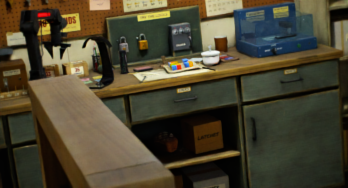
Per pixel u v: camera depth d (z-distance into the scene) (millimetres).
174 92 3980
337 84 4264
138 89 3908
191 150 4319
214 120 4293
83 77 4234
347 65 4930
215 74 4019
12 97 3882
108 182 879
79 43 4392
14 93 3880
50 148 1491
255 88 4116
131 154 973
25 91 3895
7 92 3894
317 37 4575
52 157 1496
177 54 4450
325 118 4288
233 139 4294
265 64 4094
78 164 956
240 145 4196
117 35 4373
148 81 3957
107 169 925
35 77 3838
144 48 4404
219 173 4371
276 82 4146
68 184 1555
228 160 4445
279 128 4213
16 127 3767
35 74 3839
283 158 4262
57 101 1308
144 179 876
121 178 888
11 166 3825
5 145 3793
